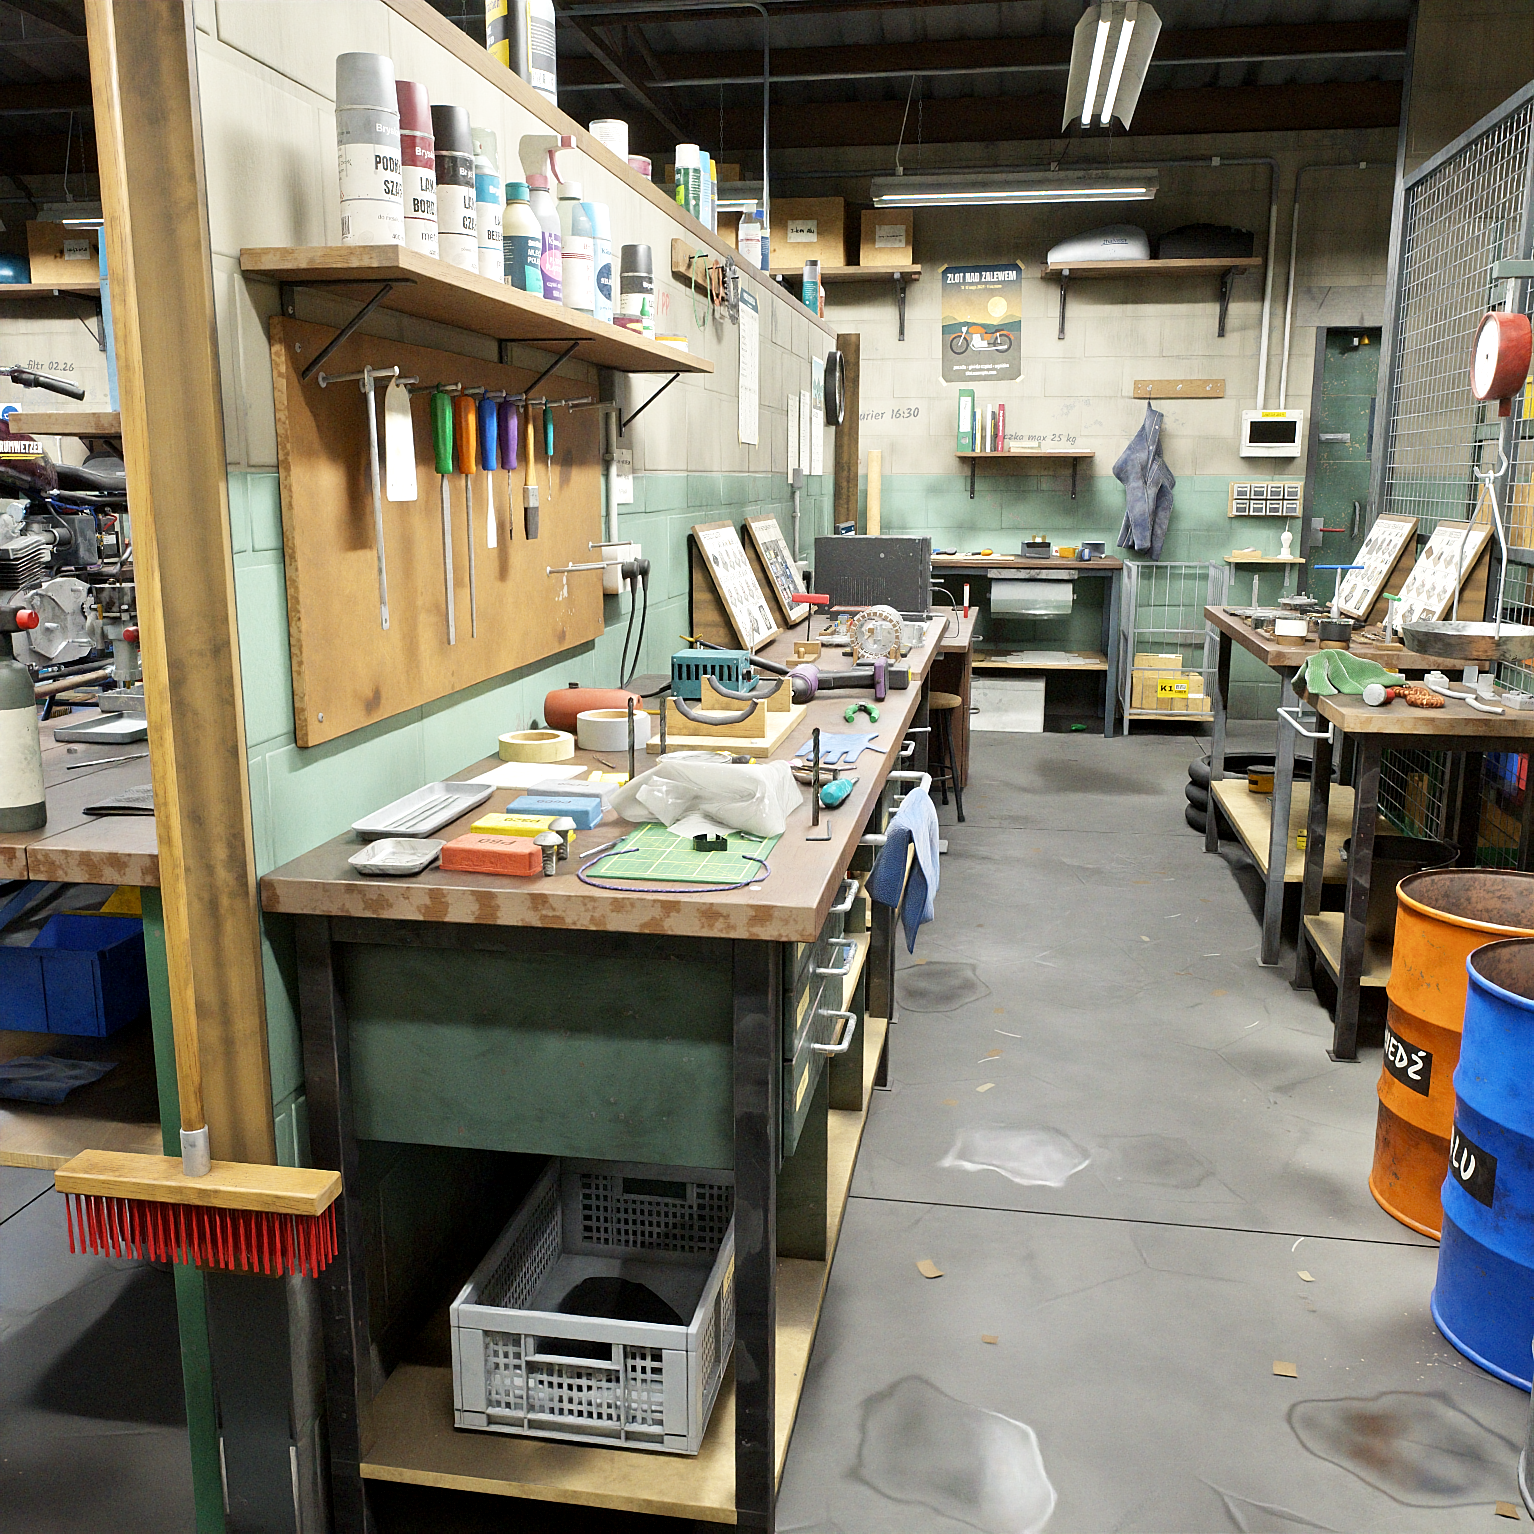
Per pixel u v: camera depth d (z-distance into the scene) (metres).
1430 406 4.254
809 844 1.639
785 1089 1.534
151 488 1.361
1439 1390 2.057
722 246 3.696
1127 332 7.432
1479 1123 2.089
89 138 8.192
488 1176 2.231
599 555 2.643
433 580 1.891
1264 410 7.316
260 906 1.515
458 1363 1.696
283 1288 1.597
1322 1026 3.418
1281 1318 2.232
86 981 2.035
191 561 1.426
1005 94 7.385
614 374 2.649
